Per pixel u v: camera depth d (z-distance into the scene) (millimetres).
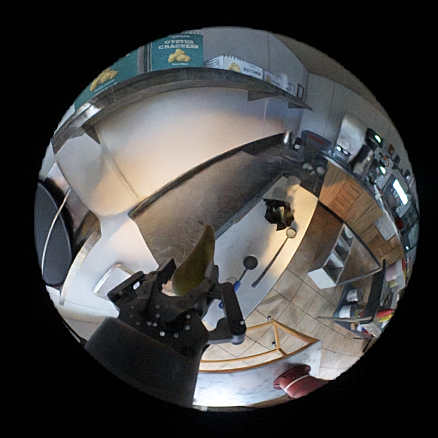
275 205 520
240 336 52
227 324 65
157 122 341
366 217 986
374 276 384
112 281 550
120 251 544
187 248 418
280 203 535
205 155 680
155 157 453
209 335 55
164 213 511
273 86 257
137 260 708
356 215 1161
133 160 374
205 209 516
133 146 334
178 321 59
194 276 137
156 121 334
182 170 627
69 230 188
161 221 486
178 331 52
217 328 62
